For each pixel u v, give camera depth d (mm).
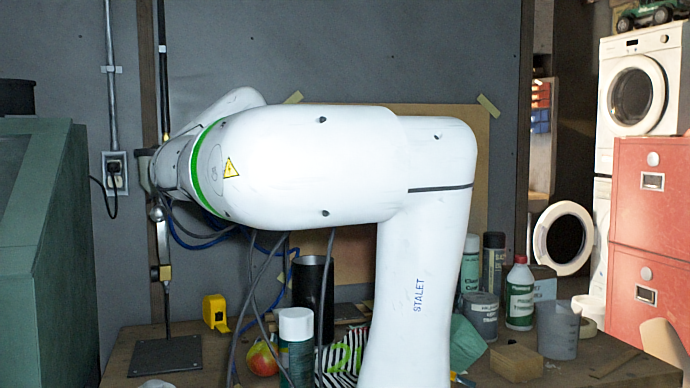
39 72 1294
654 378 1108
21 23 1272
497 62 1630
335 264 1544
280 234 1500
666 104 3393
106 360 1407
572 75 4934
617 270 2666
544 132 3822
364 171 500
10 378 832
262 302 1506
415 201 564
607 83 3781
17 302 824
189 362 1162
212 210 582
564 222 5080
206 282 1457
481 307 1267
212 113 891
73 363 1063
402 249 591
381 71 1531
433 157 550
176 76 1380
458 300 1467
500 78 1638
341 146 490
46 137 1068
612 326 2712
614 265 2684
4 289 817
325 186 484
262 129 469
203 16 1383
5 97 1130
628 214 2585
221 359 1192
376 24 1512
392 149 515
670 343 1550
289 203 474
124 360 1189
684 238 2293
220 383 1078
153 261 1410
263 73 1440
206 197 553
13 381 834
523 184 1697
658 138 2403
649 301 2472
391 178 516
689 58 3293
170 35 1366
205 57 1395
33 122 1100
